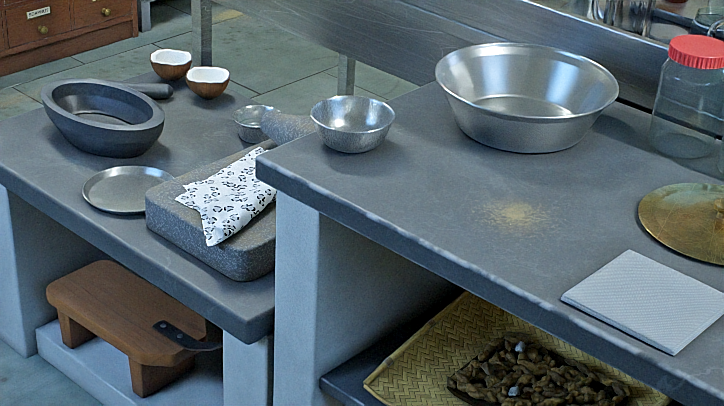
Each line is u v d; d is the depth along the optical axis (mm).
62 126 2261
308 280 1745
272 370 1919
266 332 1868
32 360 2546
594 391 1798
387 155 1686
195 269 1946
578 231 1526
